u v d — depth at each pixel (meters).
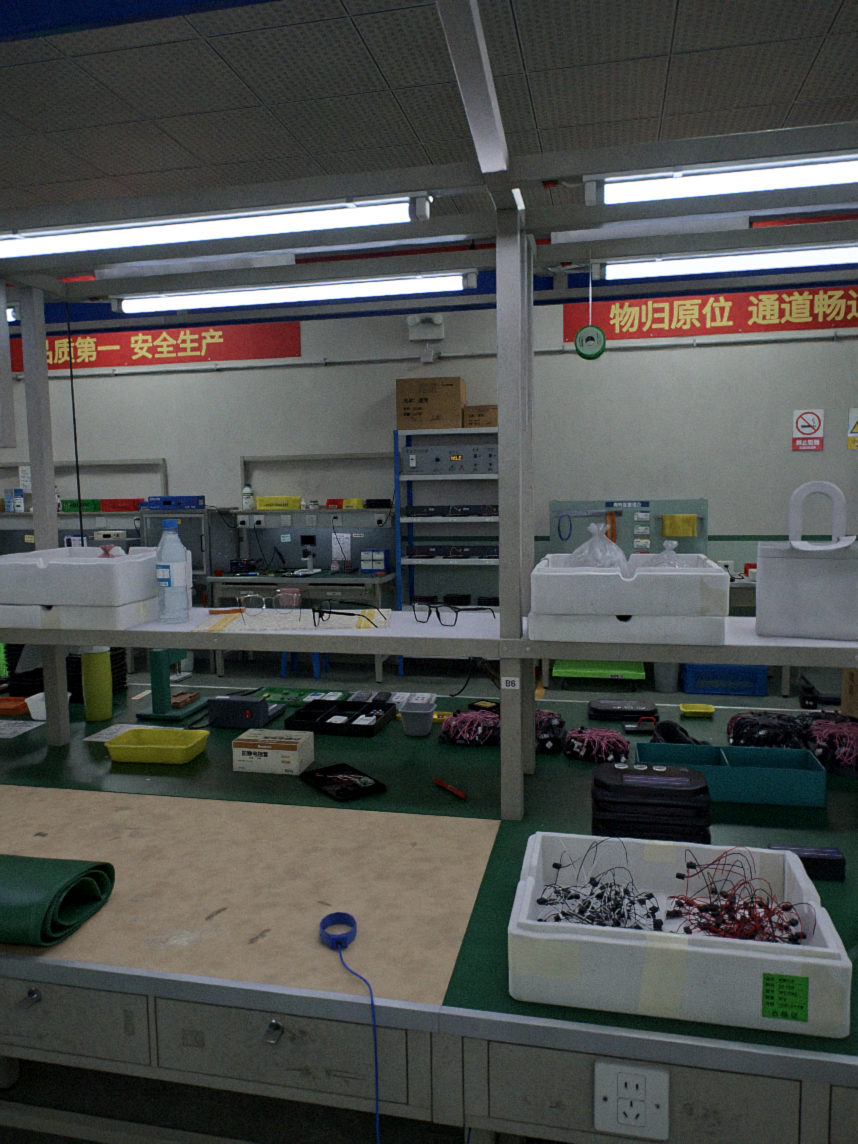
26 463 6.929
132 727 2.256
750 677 5.313
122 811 1.678
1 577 1.772
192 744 1.955
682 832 1.333
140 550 2.023
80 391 6.809
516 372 1.511
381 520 6.103
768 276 2.265
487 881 1.352
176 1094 1.916
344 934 1.171
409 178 1.389
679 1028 0.982
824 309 5.545
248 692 2.598
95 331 2.749
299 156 4.419
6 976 1.155
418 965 1.123
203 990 1.088
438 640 1.582
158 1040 1.116
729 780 1.657
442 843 1.503
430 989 1.070
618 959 1.004
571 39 3.298
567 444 6.002
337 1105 1.066
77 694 2.541
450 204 5.226
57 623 1.755
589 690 5.538
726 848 1.238
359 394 6.301
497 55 3.412
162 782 1.833
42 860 1.313
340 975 1.104
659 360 5.808
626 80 3.644
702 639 1.466
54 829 1.595
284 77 3.564
